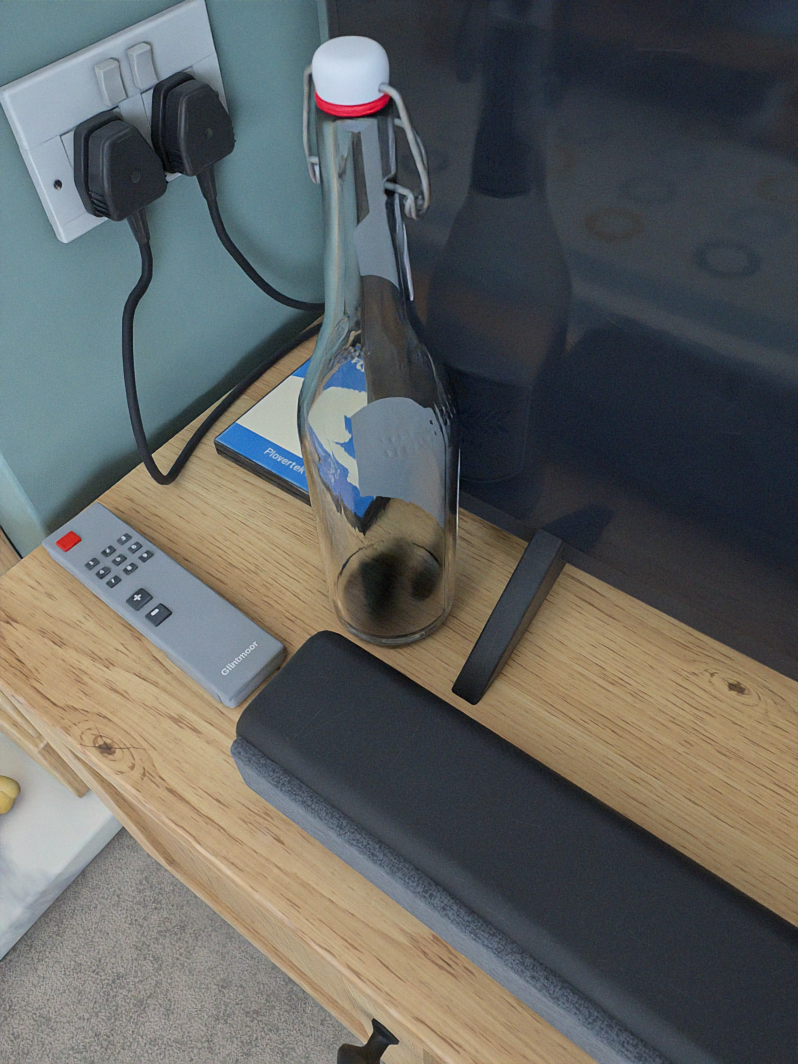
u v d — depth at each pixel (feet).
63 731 1.532
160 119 1.620
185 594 1.638
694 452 1.180
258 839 1.395
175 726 1.529
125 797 2.113
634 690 1.540
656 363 1.117
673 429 1.175
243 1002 2.699
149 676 1.596
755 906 1.123
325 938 1.297
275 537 1.798
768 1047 1.020
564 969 1.086
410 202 0.952
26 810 2.969
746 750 1.461
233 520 1.832
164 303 1.917
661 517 1.310
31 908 2.803
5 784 2.923
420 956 1.276
